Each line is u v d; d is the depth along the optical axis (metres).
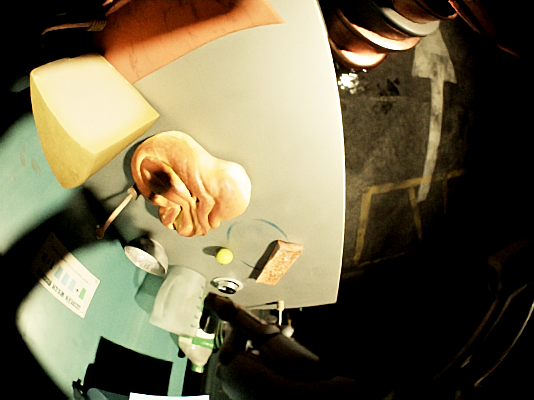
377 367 3.187
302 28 0.107
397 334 3.715
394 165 1.153
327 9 0.356
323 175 0.202
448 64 0.569
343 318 3.760
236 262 0.322
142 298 0.319
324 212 0.236
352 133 1.041
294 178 0.206
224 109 0.159
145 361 0.224
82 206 0.217
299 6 0.092
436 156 1.054
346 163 1.171
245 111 0.161
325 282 0.368
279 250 0.271
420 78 0.722
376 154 1.115
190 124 0.168
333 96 0.147
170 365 0.287
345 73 0.737
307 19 0.101
